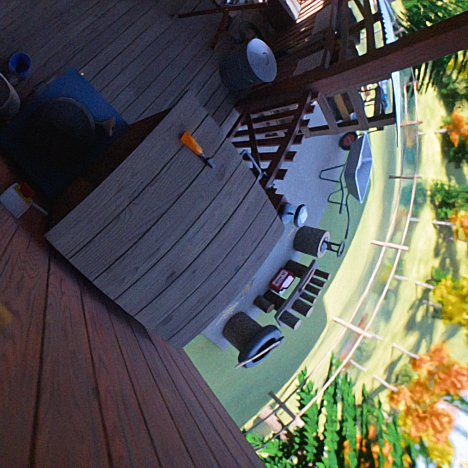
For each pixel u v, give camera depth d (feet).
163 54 6.288
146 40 6.343
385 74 1.249
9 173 3.557
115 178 2.018
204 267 1.882
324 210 5.505
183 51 6.308
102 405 0.649
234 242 1.910
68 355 0.952
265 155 3.660
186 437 0.439
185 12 6.498
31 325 1.009
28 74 6.182
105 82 6.168
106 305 2.087
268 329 3.474
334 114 3.232
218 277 1.861
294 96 3.813
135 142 2.560
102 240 1.946
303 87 3.439
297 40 4.802
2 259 1.405
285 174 2.827
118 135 3.914
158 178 2.018
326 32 3.427
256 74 4.714
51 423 0.426
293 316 3.246
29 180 4.473
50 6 6.485
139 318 1.818
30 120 3.842
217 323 5.102
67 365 0.861
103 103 3.986
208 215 1.962
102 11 6.464
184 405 0.860
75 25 6.396
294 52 4.625
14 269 1.415
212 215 1.961
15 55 5.764
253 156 3.910
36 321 1.073
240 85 5.602
